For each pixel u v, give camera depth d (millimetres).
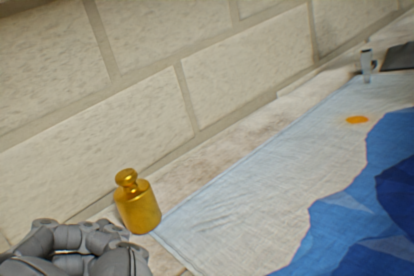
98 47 390
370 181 296
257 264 254
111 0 387
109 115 408
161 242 320
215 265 268
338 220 267
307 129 422
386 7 705
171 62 447
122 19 398
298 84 593
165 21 430
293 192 318
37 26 348
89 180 406
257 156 405
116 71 407
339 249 242
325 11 599
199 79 474
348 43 661
